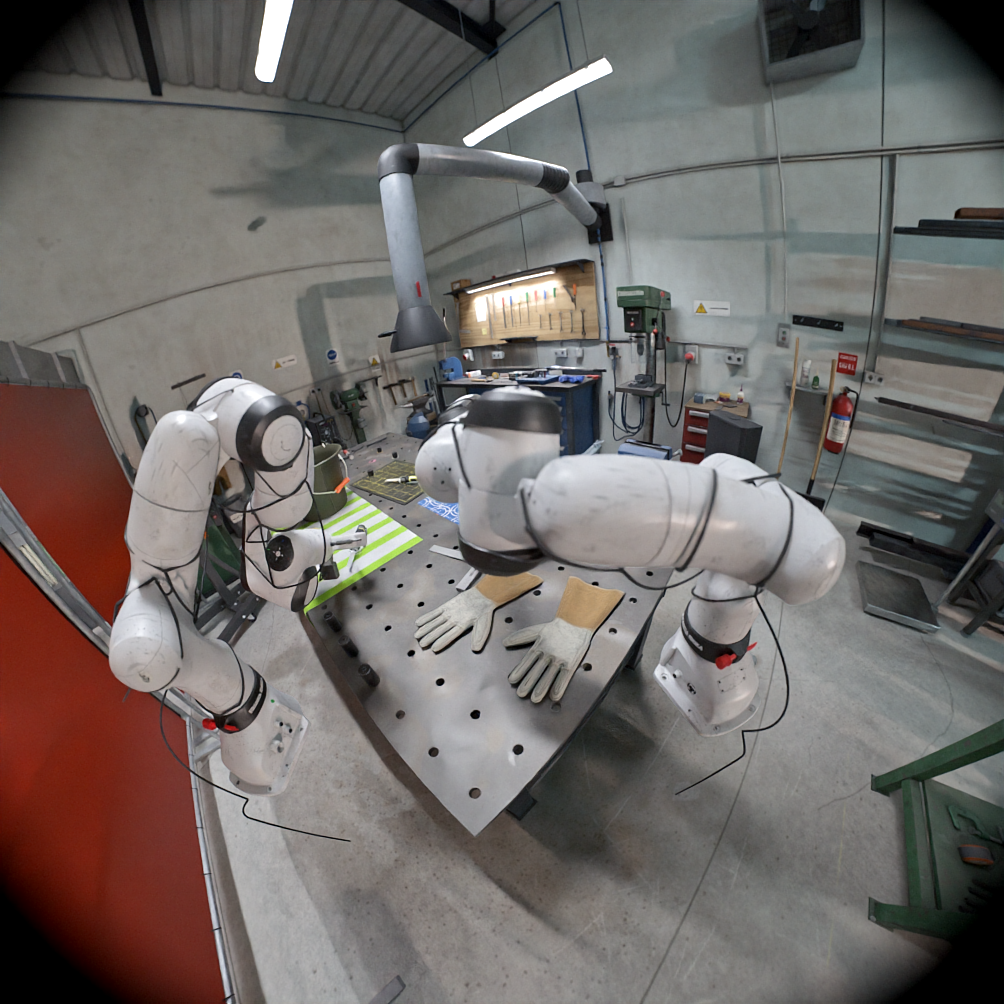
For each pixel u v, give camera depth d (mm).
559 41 1159
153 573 266
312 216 2459
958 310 634
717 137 1119
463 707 478
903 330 938
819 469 1755
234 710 322
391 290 3562
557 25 1062
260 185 1880
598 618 603
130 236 1205
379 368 3804
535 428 299
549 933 393
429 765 382
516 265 2856
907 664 697
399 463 1555
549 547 268
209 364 2262
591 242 2230
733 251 1550
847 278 1077
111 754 341
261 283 2383
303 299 2802
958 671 524
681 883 446
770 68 592
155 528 230
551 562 796
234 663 351
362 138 2350
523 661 534
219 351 2302
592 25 961
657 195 1665
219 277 2023
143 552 222
